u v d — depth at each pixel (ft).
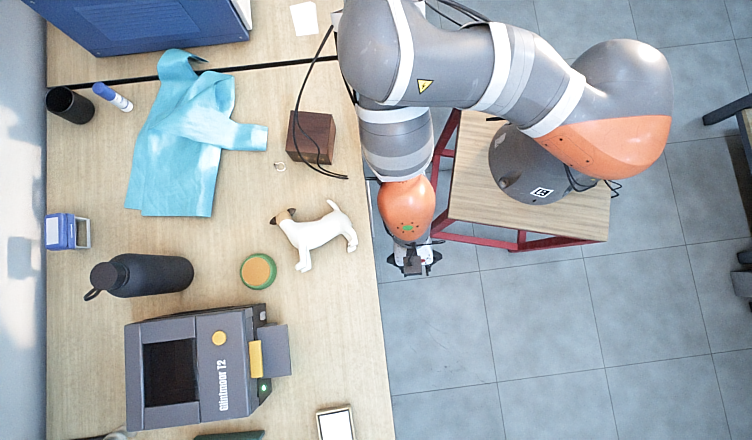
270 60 3.007
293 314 2.728
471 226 5.790
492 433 5.369
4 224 2.543
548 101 2.028
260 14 3.064
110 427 2.616
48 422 2.619
